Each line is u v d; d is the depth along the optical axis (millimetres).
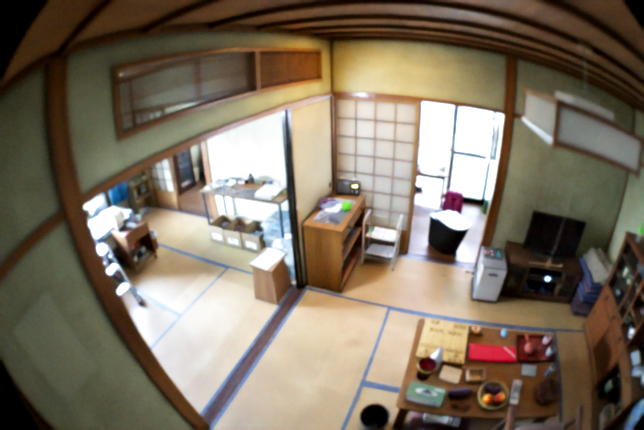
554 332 2479
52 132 656
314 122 2969
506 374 1756
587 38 642
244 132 3863
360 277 3544
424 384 1746
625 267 1865
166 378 1429
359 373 2398
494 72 2508
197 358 2452
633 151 674
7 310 423
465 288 3285
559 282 2774
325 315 3025
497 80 2537
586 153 800
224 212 4665
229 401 2086
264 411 2038
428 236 4103
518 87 2474
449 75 2713
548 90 2333
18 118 439
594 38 580
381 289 3353
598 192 2520
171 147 1368
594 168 2436
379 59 2884
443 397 1634
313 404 2123
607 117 776
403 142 3252
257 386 2254
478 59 2509
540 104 987
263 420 1960
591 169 2461
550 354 1753
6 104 316
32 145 570
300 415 2025
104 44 757
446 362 1937
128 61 942
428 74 2788
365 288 3375
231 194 3766
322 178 3424
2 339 308
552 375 1619
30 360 499
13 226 517
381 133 3314
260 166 4027
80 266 908
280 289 3174
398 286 3385
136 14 669
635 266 1671
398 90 2984
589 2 297
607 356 1642
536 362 1778
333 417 2014
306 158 2946
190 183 5955
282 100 2317
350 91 3164
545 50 1445
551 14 605
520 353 1890
